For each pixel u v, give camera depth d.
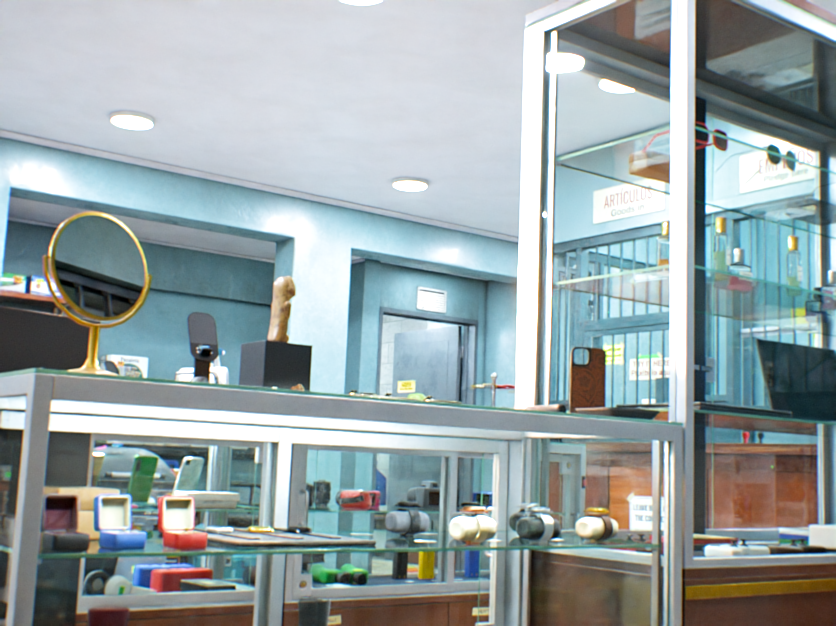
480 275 8.427
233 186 7.034
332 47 4.740
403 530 2.011
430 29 4.503
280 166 6.693
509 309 9.234
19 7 4.444
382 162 6.515
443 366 9.582
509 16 4.342
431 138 5.999
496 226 8.114
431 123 5.737
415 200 7.416
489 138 5.958
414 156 6.362
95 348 1.570
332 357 7.369
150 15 4.473
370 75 5.063
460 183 6.926
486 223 8.028
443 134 5.918
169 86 5.323
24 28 4.663
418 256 7.890
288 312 1.829
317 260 7.367
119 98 5.532
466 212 7.707
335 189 7.204
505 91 5.206
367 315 8.661
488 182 6.875
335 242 7.470
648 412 2.106
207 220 6.901
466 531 1.881
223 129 5.985
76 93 5.482
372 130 5.897
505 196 7.211
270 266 8.914
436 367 9.661
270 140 6.156
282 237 7.286
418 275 9.068
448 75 5.023
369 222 7.655
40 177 6.287
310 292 7.312
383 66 4.942
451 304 9.252
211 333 2.010
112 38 4.737
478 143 6.057
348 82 5.168
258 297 8.821
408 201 7.452
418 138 6.009
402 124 5.773
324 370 7.321
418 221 7.906
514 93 5.229
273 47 4.767
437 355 9.670
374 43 4.676
